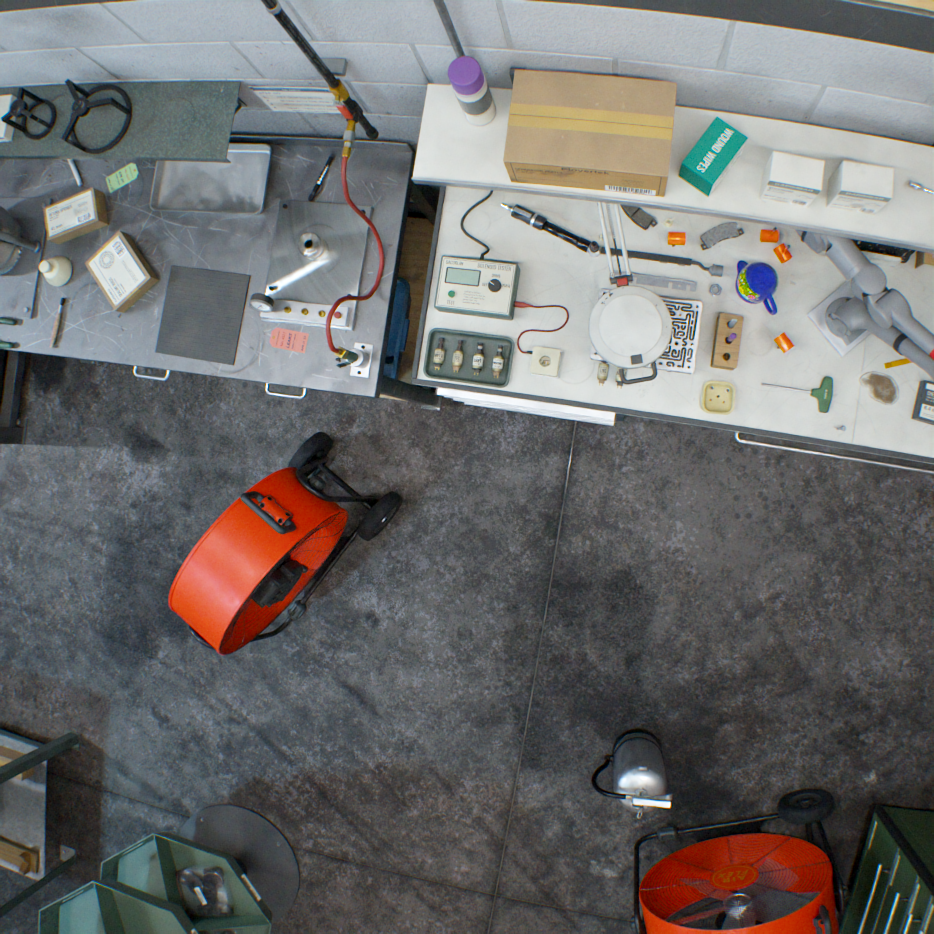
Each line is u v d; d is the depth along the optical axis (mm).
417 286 2945
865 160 1529
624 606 3043
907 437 1992
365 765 3241
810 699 2925
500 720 3138
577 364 2141
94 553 3437
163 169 2356
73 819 3511
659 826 3038
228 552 2525
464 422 3131
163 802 3417
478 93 1517
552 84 1511
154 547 3381
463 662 3157
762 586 2949
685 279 2085
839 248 1698
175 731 3392
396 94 1861
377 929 3257
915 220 1515
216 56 1736
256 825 3321
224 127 1878
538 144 1520
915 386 1984
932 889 2118
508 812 3142
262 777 3325
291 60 1725
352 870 3267
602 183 1582
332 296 2255
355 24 1516
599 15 1349
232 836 3336
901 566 2853
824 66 1361
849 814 2904
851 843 2903
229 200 2324
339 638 3244
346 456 3218
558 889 3115
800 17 455
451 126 1679
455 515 3147
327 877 3288
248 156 2310
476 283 2109
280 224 2277
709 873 2893
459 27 1479
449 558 3156
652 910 2748
